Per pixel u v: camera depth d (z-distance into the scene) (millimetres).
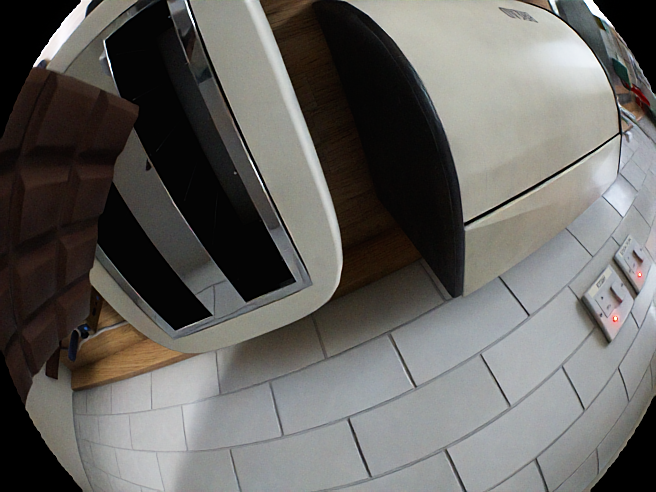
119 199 145
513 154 175
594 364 187
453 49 153
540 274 302
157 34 115
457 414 234
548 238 248
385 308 353
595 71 159
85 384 373
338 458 238
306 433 267
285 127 115
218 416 304
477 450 197
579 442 129
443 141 159
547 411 188
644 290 183
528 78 158
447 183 171
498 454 182
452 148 166
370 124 262
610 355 177
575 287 266
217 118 102
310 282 171
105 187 58
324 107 295
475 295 322
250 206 209
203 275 146
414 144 189
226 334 180
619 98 383
